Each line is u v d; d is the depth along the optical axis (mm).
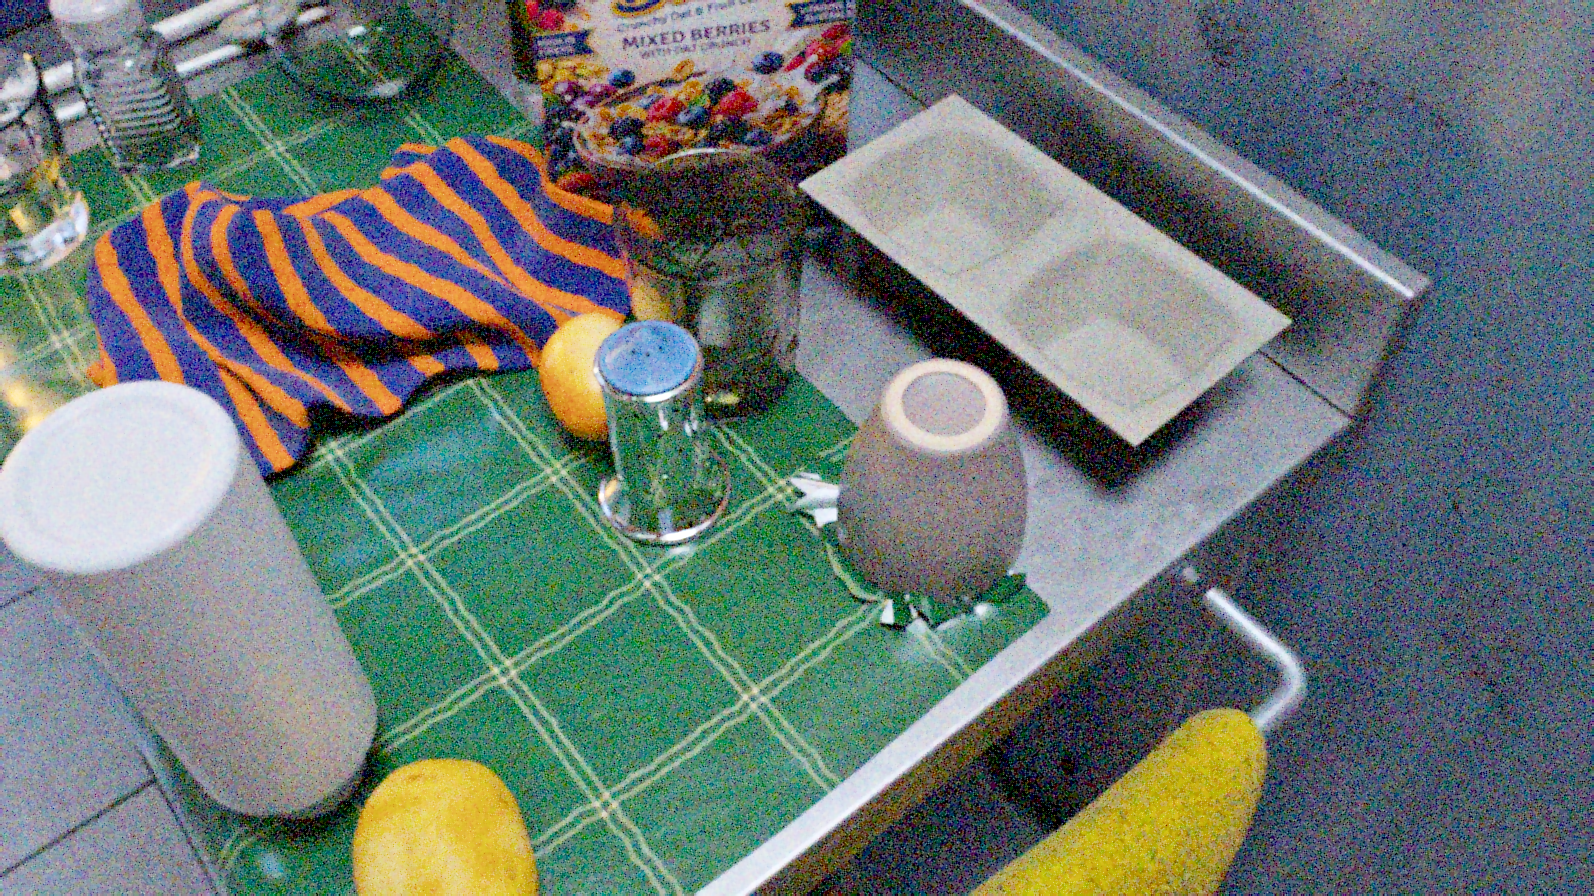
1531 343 622
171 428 390
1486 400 658
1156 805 561
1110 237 639
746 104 637
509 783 519
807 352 654
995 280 617
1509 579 692
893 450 523
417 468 612
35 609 1500
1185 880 568
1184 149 624
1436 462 703
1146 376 641
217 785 462
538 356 645
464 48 802
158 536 363
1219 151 620
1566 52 527
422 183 688
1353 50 604
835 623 562
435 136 752
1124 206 676
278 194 724
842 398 636
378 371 641
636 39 598
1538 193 570
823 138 663
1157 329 648
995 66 700
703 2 591
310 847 502
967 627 560
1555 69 534
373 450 617
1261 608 870
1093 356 649
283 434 606
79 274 685
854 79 782
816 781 519
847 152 743
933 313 660
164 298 658
